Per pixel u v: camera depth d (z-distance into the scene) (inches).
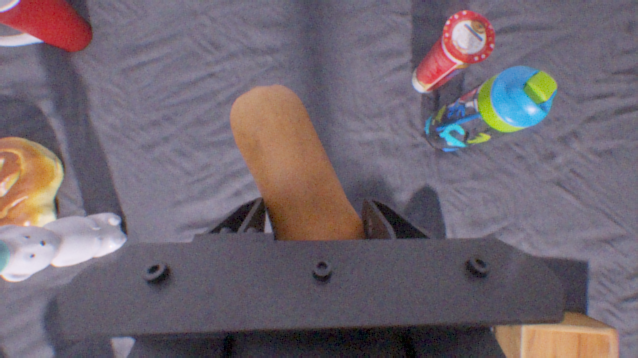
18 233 9.30
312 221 4.60
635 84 16.40
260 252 2.20
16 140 12.81
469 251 2.27
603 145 16.00
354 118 15.25
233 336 2.72
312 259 2.15
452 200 15.24
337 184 5.19
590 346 14.01
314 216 4.62
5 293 13.58
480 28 11.40
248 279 1.98
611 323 15.27
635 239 15.71
